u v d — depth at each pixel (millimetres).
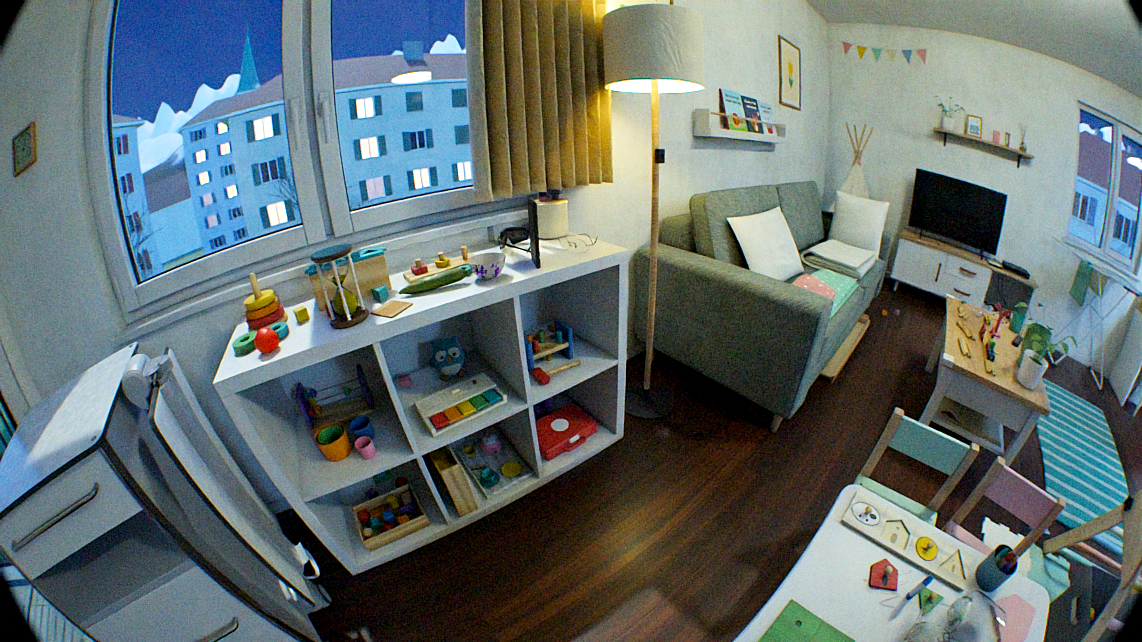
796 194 1991
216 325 749
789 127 2311
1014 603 177
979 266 1778
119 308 536
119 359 356
